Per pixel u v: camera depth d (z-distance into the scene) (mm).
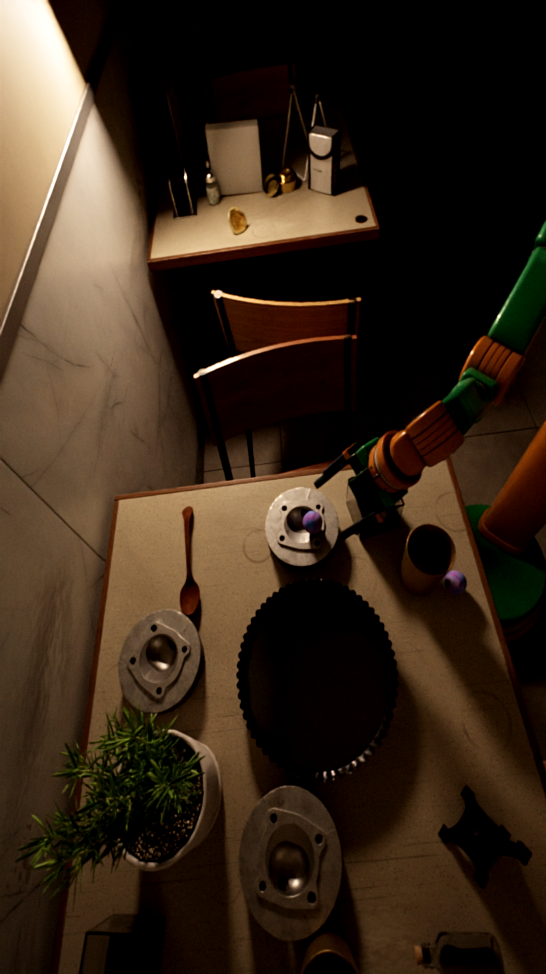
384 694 654
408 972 513
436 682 657
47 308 700
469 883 545
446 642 683
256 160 1283
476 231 2393
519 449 1713
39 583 611
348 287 2260
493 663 663
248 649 701
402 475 531
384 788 600
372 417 1847
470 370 584
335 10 2806
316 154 1236
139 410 1093
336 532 751
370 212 1254
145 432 1123
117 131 1123
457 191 2591
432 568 728
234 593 749
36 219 692
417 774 604
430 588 672
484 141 2835
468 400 530
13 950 498
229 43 1979
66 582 681
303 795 575
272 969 523
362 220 1237
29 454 616
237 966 527
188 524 799
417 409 1847
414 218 2498
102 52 1043
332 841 550
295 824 559
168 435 1336
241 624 723
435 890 545
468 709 636
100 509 823
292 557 736
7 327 580
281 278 2341
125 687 659
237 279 1886
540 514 1143
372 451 557
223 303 1075
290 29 1998
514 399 1829
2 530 545
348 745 627
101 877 579
